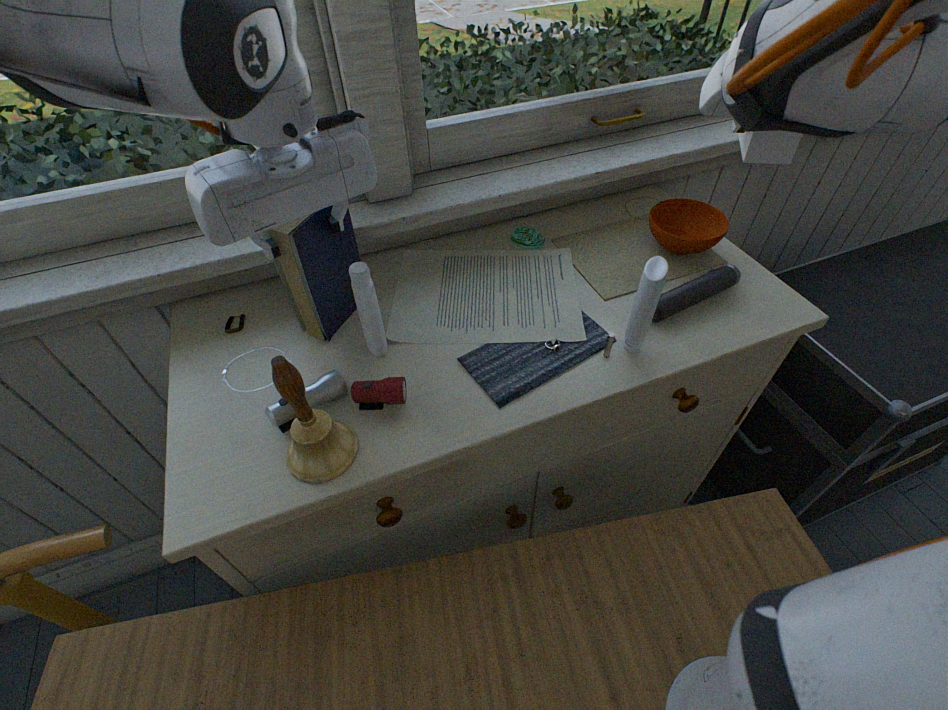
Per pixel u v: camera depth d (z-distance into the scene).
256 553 0.581
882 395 0.798
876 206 1.336
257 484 0.540
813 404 0.923
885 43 0.351
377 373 0.645
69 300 0.625
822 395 0.899
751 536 0.616
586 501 0.884
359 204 0.753
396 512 0.589
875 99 0.371
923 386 0.809
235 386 0.636
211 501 0.528
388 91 0.651
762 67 0.242
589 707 0.502
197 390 0.633
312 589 0.586
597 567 0.595
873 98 0.370
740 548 0.606
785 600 0.242
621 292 0.738
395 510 0.589
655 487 0.978
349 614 0.566
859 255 1.049
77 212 0.662
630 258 0.794
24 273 0.655
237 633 0.556
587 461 0.762
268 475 0.548
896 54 0.352
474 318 0.711
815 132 0.416
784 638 0.221
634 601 0.568
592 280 0.759
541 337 0.676
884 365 0.842
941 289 0.970
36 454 0.860
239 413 0.606
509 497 0.745
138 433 0.913
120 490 0.997
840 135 0.422
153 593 1.161
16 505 0.922
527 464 0.690
